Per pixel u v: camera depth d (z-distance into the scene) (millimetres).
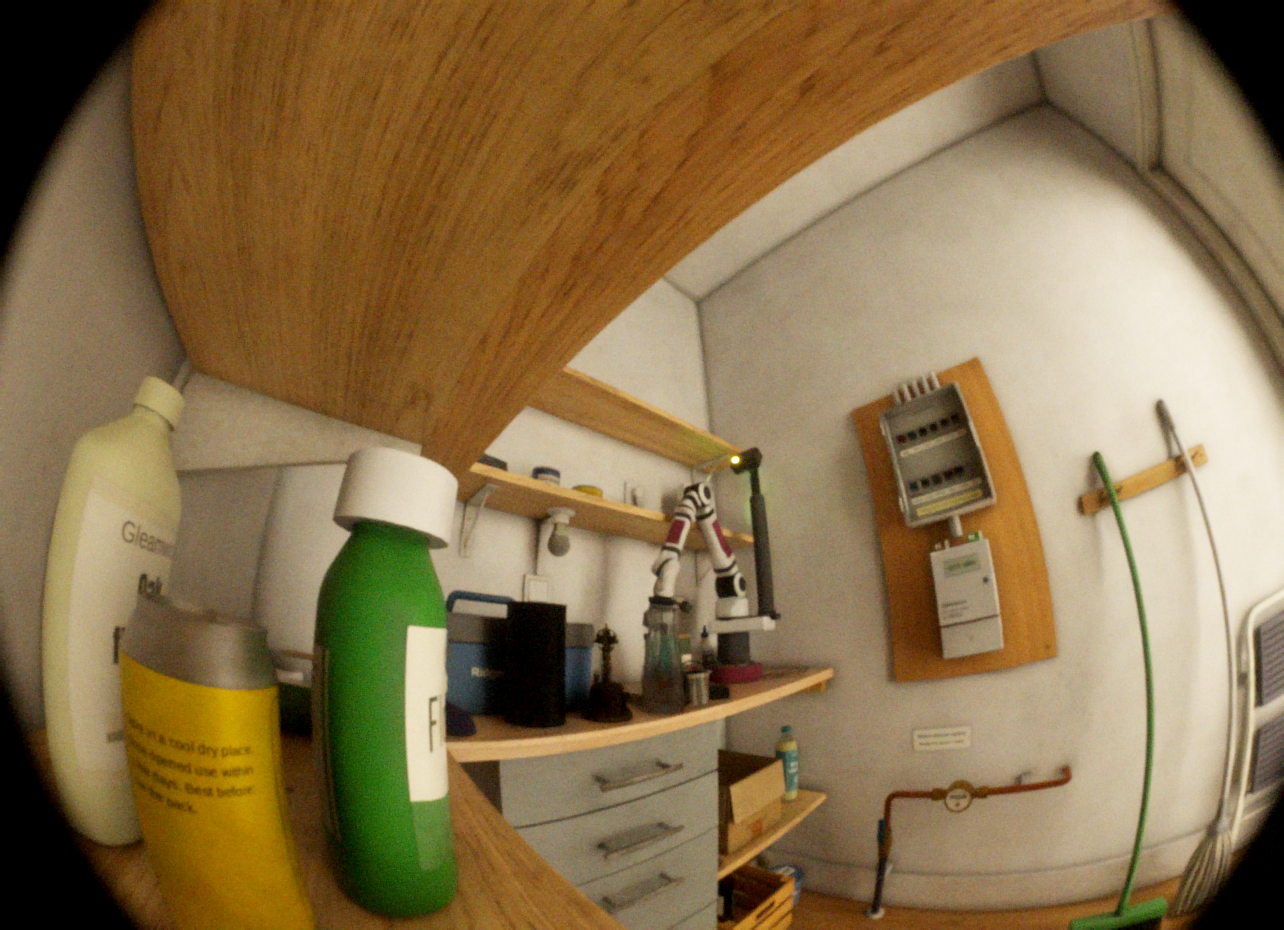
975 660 735
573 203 144
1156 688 299
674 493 1471
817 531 1244
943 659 805
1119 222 471
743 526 1488
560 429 1193
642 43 80
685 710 658
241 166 69
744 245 1720
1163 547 390
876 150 1139
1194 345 312
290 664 395
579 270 181
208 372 185
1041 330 751
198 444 176
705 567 1466
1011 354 830
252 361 193
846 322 1331
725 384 1762
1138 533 461
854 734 928
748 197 143
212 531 288
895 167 1193
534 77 88
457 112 94
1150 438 457
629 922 385
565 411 1167
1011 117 740
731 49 81
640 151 123
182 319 125
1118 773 289
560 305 203
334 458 280
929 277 1079
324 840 89
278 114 60
